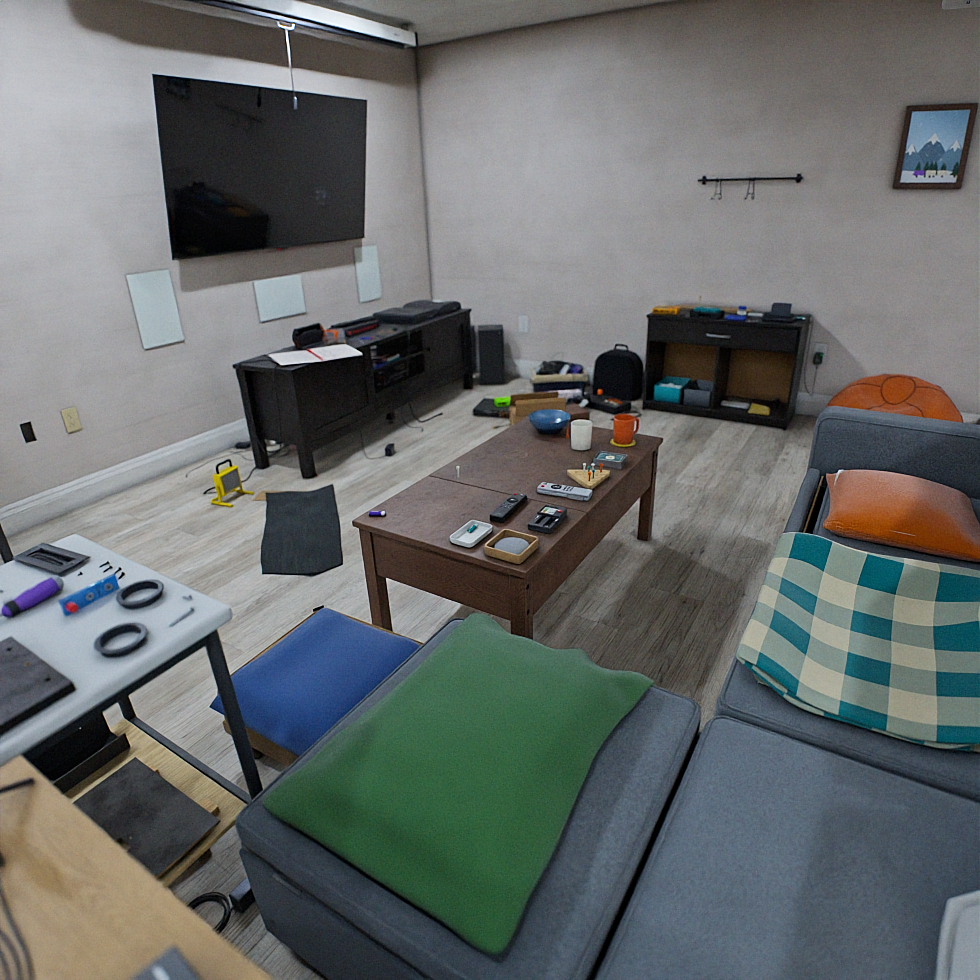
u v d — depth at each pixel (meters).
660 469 3.255
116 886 0.563
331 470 3.398
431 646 1.381
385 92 4.259
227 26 3.212
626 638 2.035
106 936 0.521
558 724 1.030
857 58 3.148
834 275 3.594
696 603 2.192
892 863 0.883
